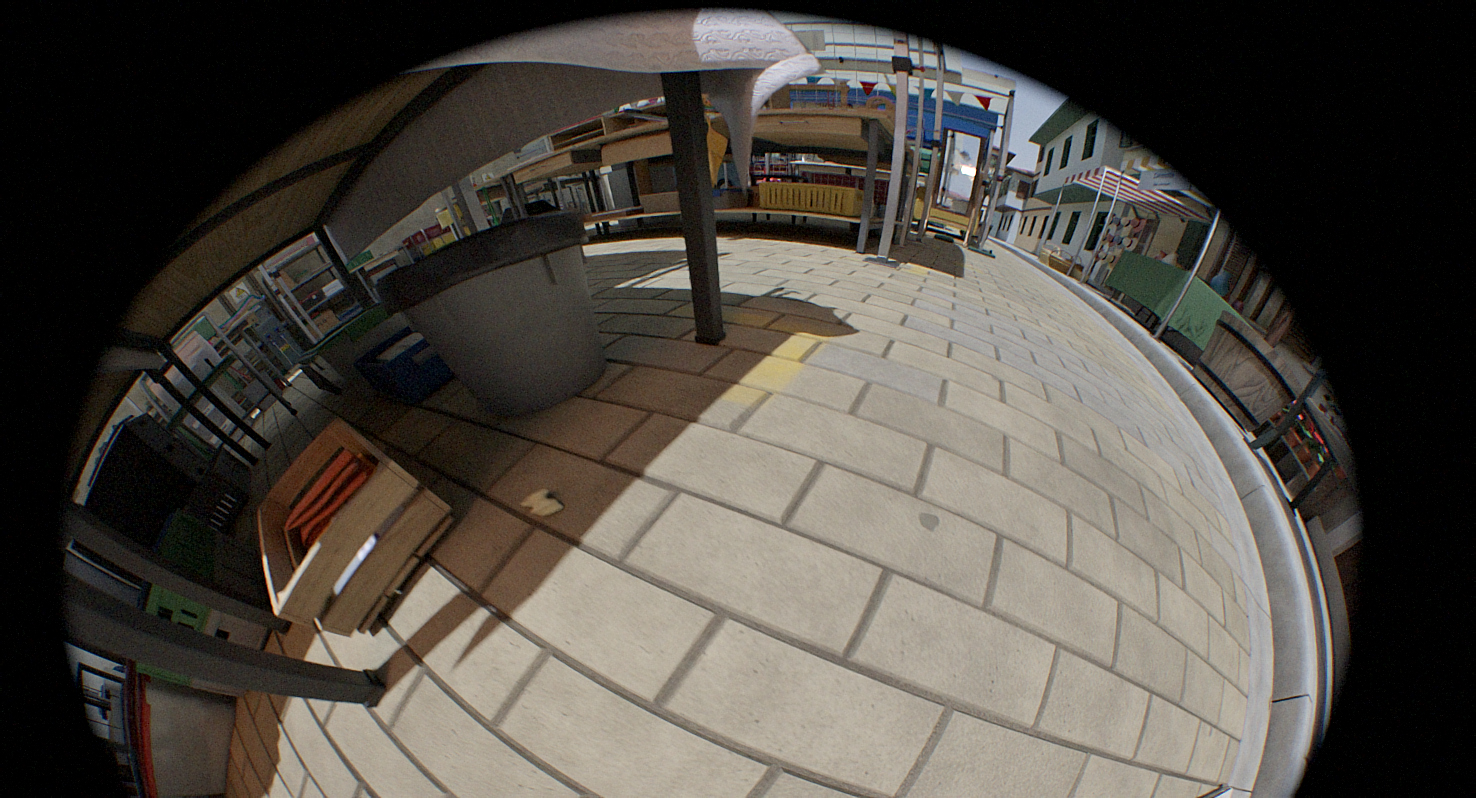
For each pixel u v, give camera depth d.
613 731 0.229
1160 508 0.281
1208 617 0.185
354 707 0.231
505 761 0.215
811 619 0.261
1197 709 0.131
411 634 0.271
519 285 0.234
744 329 0.487
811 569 0.281
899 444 0.343
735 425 0.371
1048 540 0.276
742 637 0.259
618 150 0.591
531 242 0.191
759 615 0.265
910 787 0.190
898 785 0.191
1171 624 0.201
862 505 0.308
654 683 0.245
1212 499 0.277
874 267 0.758
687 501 0.320
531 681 0.253
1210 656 0.157
